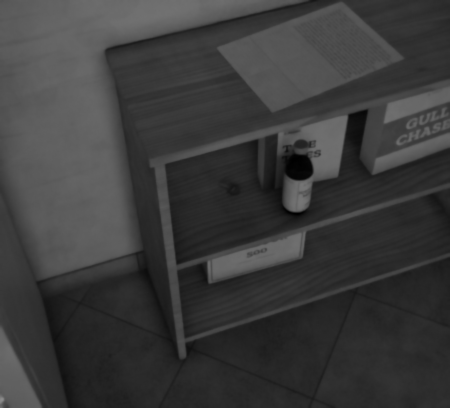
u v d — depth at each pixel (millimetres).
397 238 1979
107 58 1424
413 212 2034
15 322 1176
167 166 1725
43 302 1962
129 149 1597
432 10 1497
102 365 1844
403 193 1663
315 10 1503
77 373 1831
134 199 1806
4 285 1172
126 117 1481
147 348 1872
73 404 1780
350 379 1810
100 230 1849
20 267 1561
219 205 1649
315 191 1671
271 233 1598
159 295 1883
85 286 1992
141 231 1871
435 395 1780
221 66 1398
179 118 1311
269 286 1889
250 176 1702
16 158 1573
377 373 1819
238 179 1697
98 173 1694
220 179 1698
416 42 1434
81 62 1444
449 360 1838
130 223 1870
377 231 1995
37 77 1434
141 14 1409
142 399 1785
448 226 2002
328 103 1330
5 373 1113
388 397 1779
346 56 1411
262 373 1823
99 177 1705
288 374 1821
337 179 1692
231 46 1434
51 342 1831
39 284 1917
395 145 1647
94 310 1944
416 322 1907
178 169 1719
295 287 1886
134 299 1964
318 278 1902
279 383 1806
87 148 1623
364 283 1906
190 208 1645
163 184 1325
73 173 1666
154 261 1758
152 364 1843
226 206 1647
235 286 1891
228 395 1788
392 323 1907
